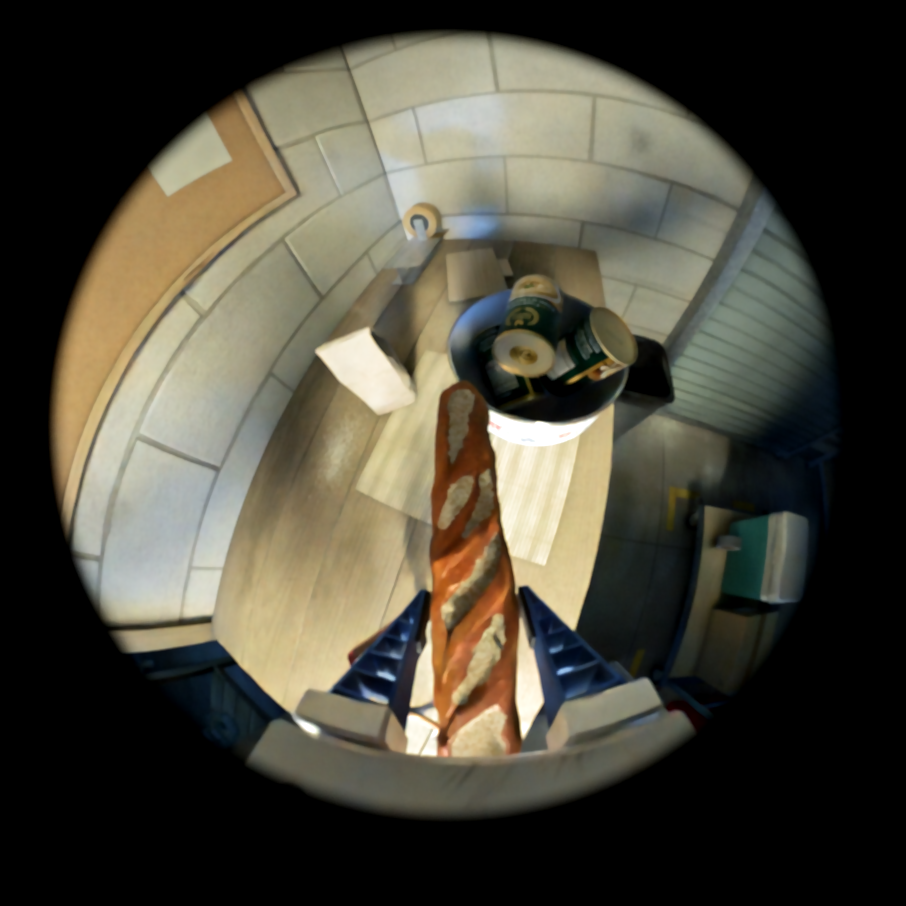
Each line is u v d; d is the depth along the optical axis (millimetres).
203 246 229
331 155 360
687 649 493
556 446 366
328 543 368
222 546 387
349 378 344
